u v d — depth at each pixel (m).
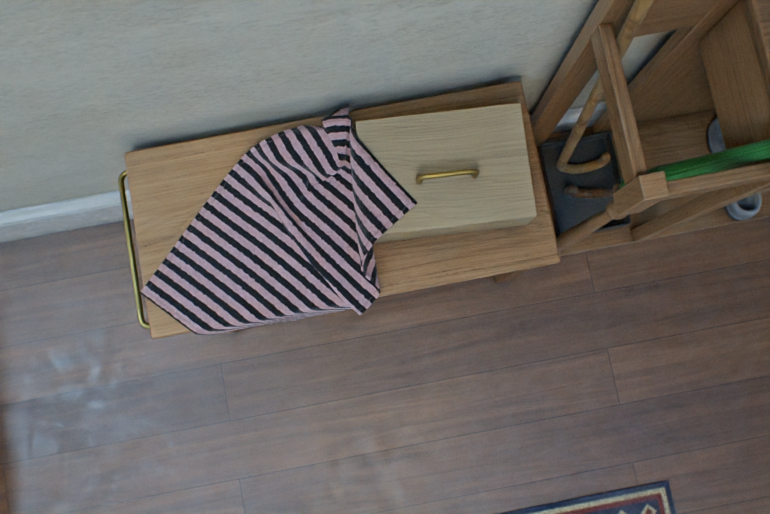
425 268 1.199
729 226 1.715
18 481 1.642
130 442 1.652
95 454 1.649
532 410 1.662
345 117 1.170
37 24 0.816
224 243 1.201
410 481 1.642
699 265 1.704
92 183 1.447
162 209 1.211
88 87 1.004
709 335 1.683
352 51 1.050
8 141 1.145
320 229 1.204
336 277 1.186
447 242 1.204
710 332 1.684
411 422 1.658
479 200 1.124
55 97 1.016
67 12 0.803
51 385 1.668
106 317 1.687
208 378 1.670
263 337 1.682
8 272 1.700
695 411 1.662
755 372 1.673
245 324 1.200
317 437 1.654
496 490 1.640
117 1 0.800
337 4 0.901
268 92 1.145
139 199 1.213
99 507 1.635
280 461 1.647
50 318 1.687
